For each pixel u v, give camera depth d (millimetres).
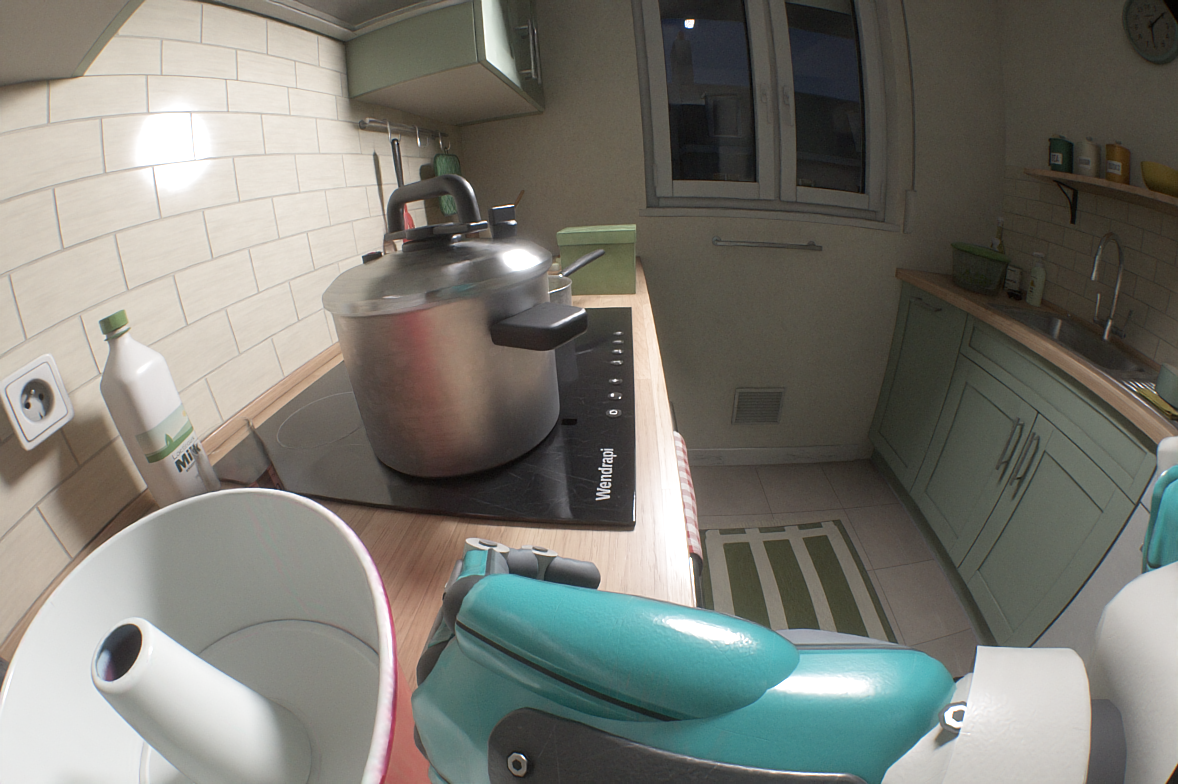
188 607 191
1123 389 329
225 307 475
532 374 375
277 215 558
